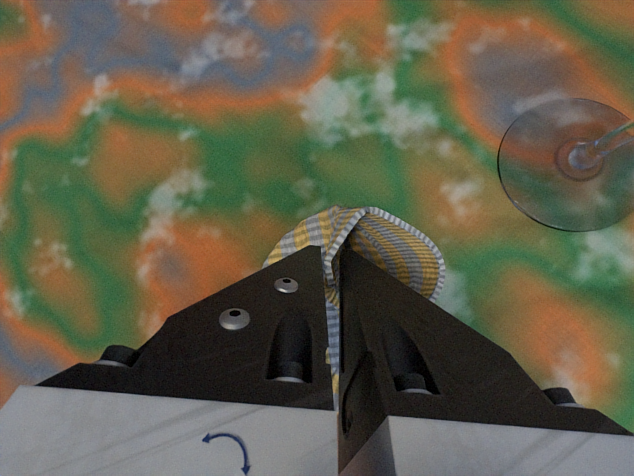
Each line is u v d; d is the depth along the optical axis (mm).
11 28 239
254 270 184
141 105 212
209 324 57
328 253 94
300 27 203
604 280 157
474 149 176
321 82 195
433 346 61
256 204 190
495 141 175
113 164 209
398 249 120
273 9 208
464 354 60
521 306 161
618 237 159
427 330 66
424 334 65
